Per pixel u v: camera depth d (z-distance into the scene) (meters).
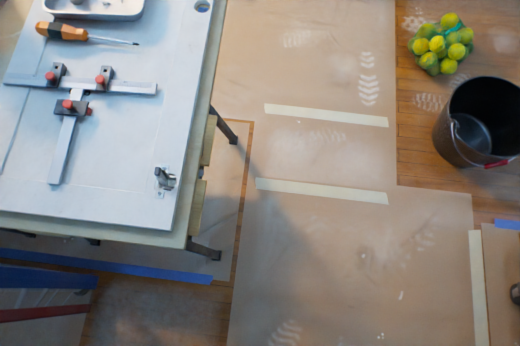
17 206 0.627
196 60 0.717
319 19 1.742
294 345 1.294
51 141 0.669
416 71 1.647
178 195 0.644
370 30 1.719
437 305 1.332
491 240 1.403
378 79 1.635
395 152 1.521
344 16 1.746
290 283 1.361
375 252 1.394
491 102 1.467
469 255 1.387
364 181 1.483
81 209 0.624
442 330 1.305
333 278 1.365
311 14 1.752
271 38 1.710
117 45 0.735
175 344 1.300
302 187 1.476
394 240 1.408
